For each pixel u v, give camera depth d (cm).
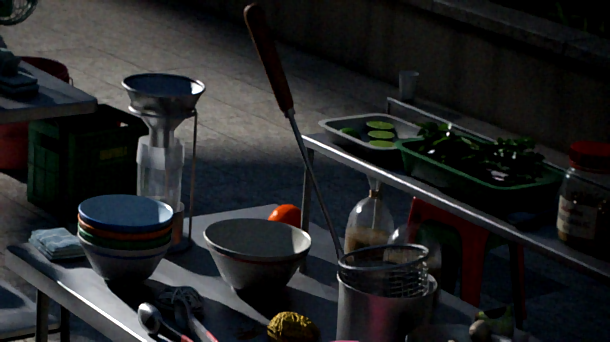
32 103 389.9
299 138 269.7
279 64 268.6
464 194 268.5
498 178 265.0
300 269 302.4
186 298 278.1
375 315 262.5
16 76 398.1
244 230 299.4
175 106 299.2
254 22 267.7
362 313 263.4
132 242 282.6
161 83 310.4
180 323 275.7
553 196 269.3
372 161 285.3
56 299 290.7
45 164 589.6
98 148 583.3
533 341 281.4
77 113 394.6
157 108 299.2
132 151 594.4
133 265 285.0
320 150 292.8
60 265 296.8
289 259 284.9
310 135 296.8
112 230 282.2
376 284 274.9
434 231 502.9
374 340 263.7
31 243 305.1
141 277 287.9
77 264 297.9
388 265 275.3
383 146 286.1
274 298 290.2
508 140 273.9
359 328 264.4
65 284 288.8
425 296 263.1
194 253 307.5
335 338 276.1
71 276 292.4
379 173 280.9
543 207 269.3
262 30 267.8
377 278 274.8
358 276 274.5
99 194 588.9
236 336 273.7
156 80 310.3
